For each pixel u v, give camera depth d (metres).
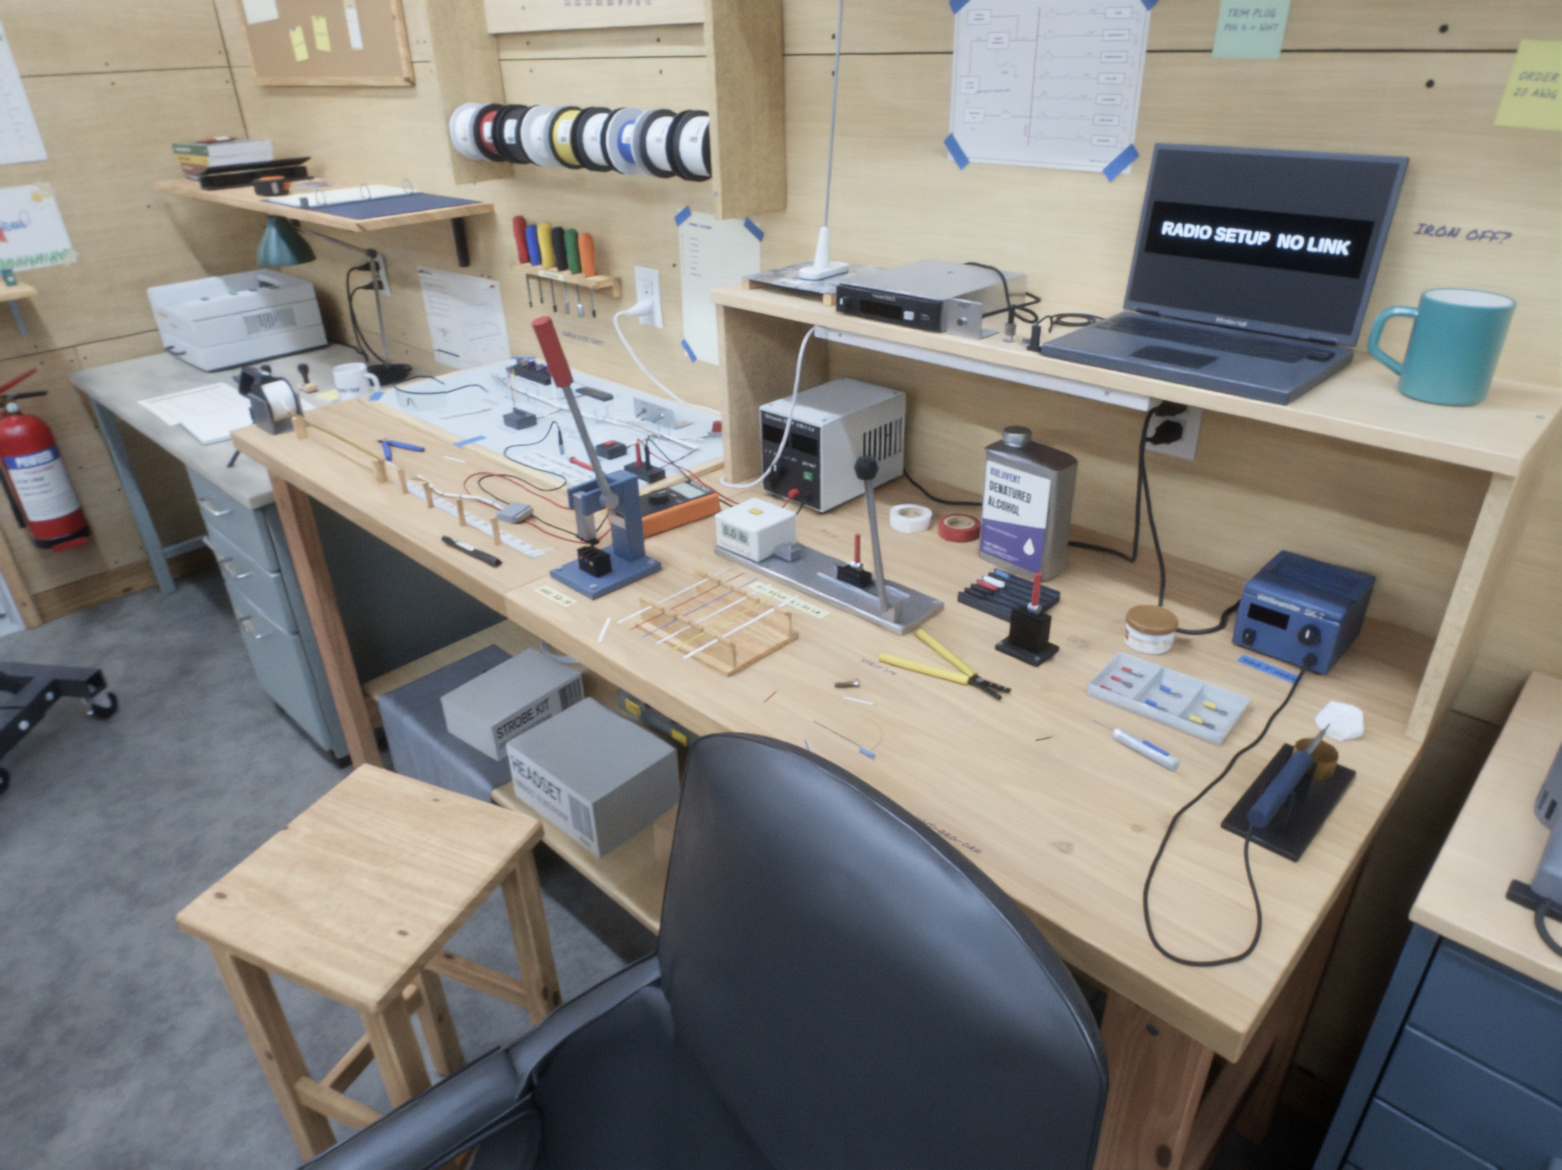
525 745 1.861
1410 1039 0.887
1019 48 1.284
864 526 1.498
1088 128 1.260
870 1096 0.703
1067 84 1.258
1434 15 0.978
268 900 1.210
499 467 1.743
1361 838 0.899
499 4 1.956
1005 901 0.664
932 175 1.444
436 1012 1.623
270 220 2.409
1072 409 1.425
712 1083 0.866
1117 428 1.387
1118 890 0.853
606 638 1.234
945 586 1.330
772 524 1.372
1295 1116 1.597
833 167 1.562
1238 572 1.340
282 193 2.477
